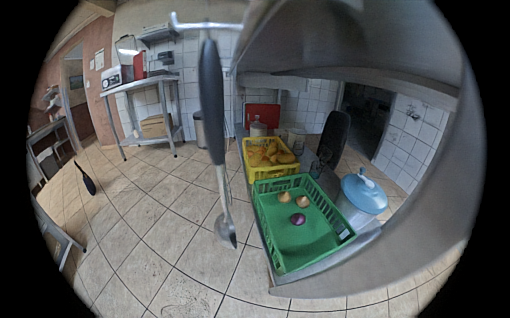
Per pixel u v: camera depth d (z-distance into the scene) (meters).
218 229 0.198
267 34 0.181
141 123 1.072
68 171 0.621
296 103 1.808
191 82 1.348
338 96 1.862
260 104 1.326
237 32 1.161
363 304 0.195
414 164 0.730
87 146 1.344
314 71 0.453
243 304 0.309
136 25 0.701
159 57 0.954
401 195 0.790
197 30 1.033
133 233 0.490
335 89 1.815
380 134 2.684
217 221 0.212
